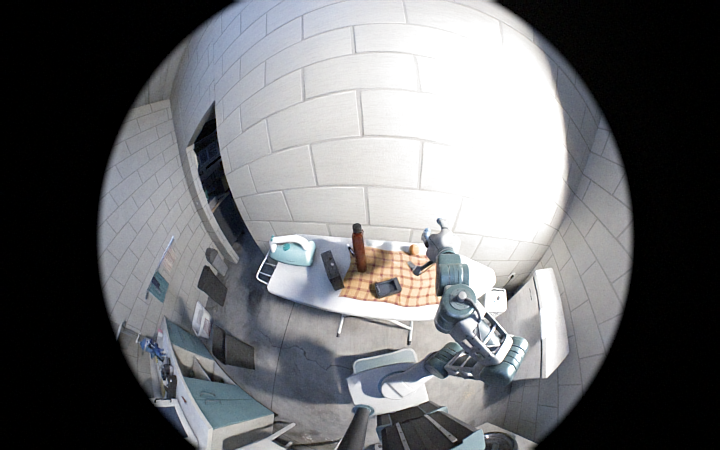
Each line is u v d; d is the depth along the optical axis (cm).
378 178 64.9
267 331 118.5
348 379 41.8
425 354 101.8
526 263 79.1
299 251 67.6
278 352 103.0
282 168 66.1
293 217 89.1
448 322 20.7
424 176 59.8
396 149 54.1
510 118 20.9
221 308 123.9
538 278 45.6
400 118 44.0
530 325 36.2
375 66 26.1
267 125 47.4
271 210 87.9
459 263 29.4
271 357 96.4
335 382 86.7
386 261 70.6
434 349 103.5
